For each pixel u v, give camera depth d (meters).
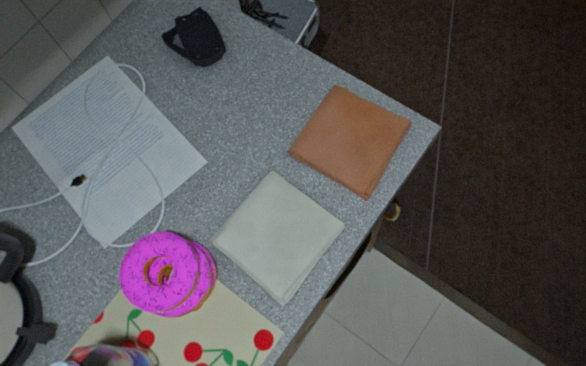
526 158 1.696
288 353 1.211
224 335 0.681
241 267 0.713
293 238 0.717
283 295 0.687
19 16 0.742
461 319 1.523
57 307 0.715
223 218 0.744
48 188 0.787
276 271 0.700
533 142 1.716
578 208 1.618
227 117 0.807
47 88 0.858
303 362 1.516
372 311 1.554
